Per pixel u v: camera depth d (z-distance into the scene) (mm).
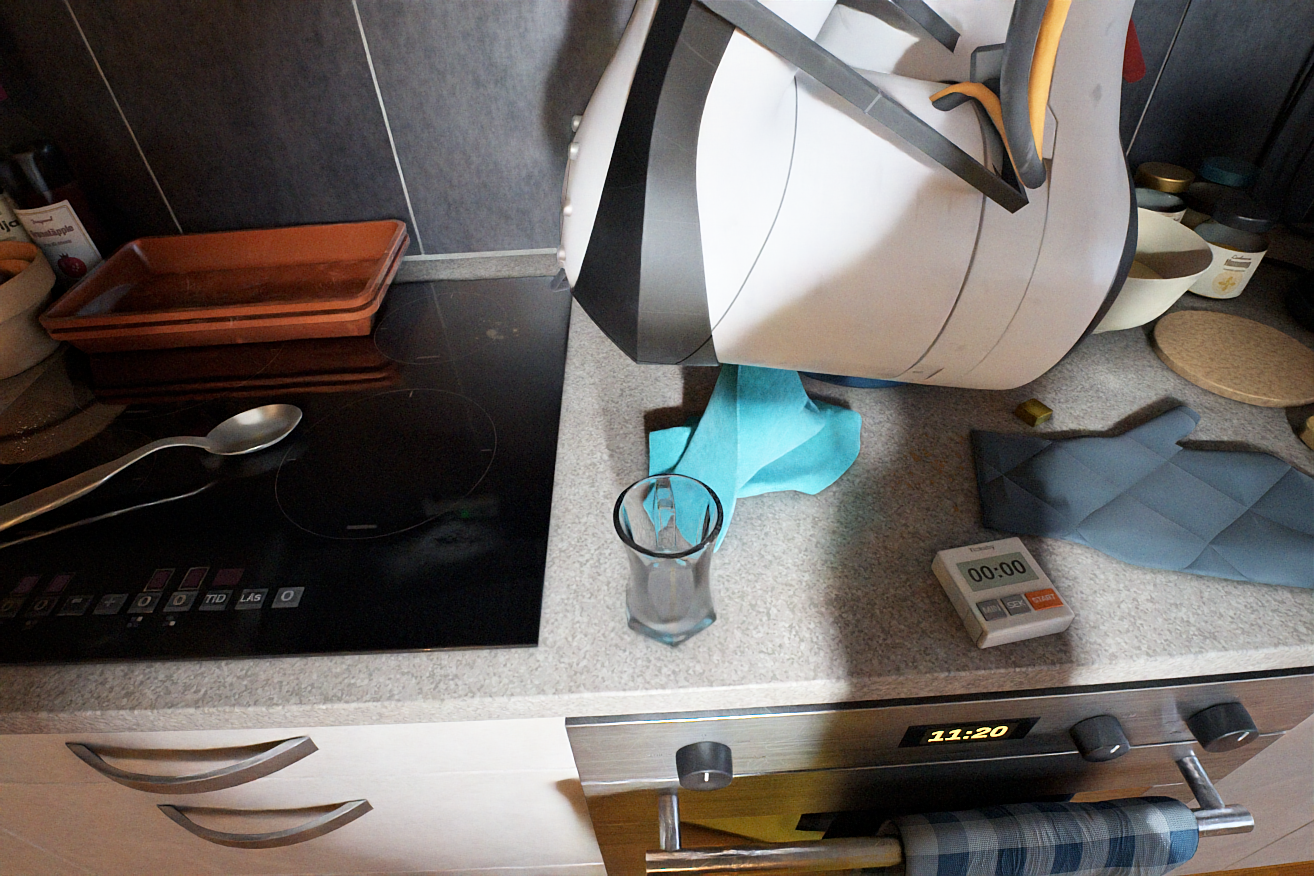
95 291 742
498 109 752
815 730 474
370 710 423
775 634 448
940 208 175
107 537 520
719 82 141
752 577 483
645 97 150
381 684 428
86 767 529
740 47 134
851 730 477
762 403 499
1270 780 677
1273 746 609
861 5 212
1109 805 522
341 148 772
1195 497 514
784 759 507
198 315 671
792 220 171
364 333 717
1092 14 172
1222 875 1077
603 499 544
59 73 700
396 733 500
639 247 171
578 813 631
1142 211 709
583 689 423
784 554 497
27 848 668
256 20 679
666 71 140
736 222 169
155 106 729
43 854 682
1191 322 695
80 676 436
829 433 580
